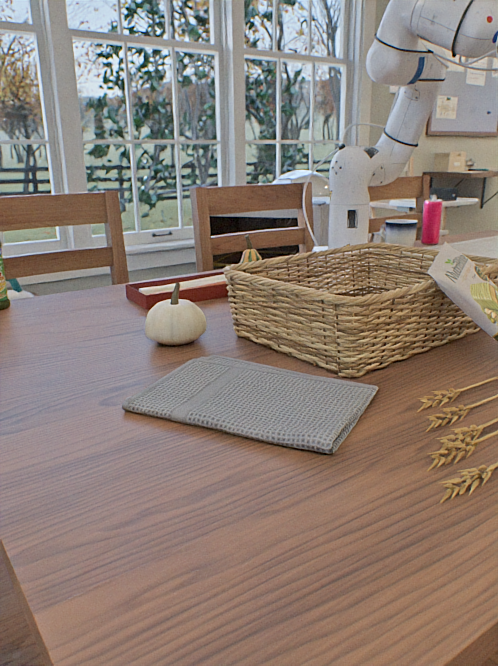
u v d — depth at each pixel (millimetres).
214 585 365
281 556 391
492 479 479
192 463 511
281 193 1650
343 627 332
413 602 349
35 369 744
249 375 686
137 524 427
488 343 817
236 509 443
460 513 434
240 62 2842
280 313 752
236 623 336
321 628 331
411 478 482
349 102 3399
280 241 1675
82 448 540
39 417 606
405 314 716
